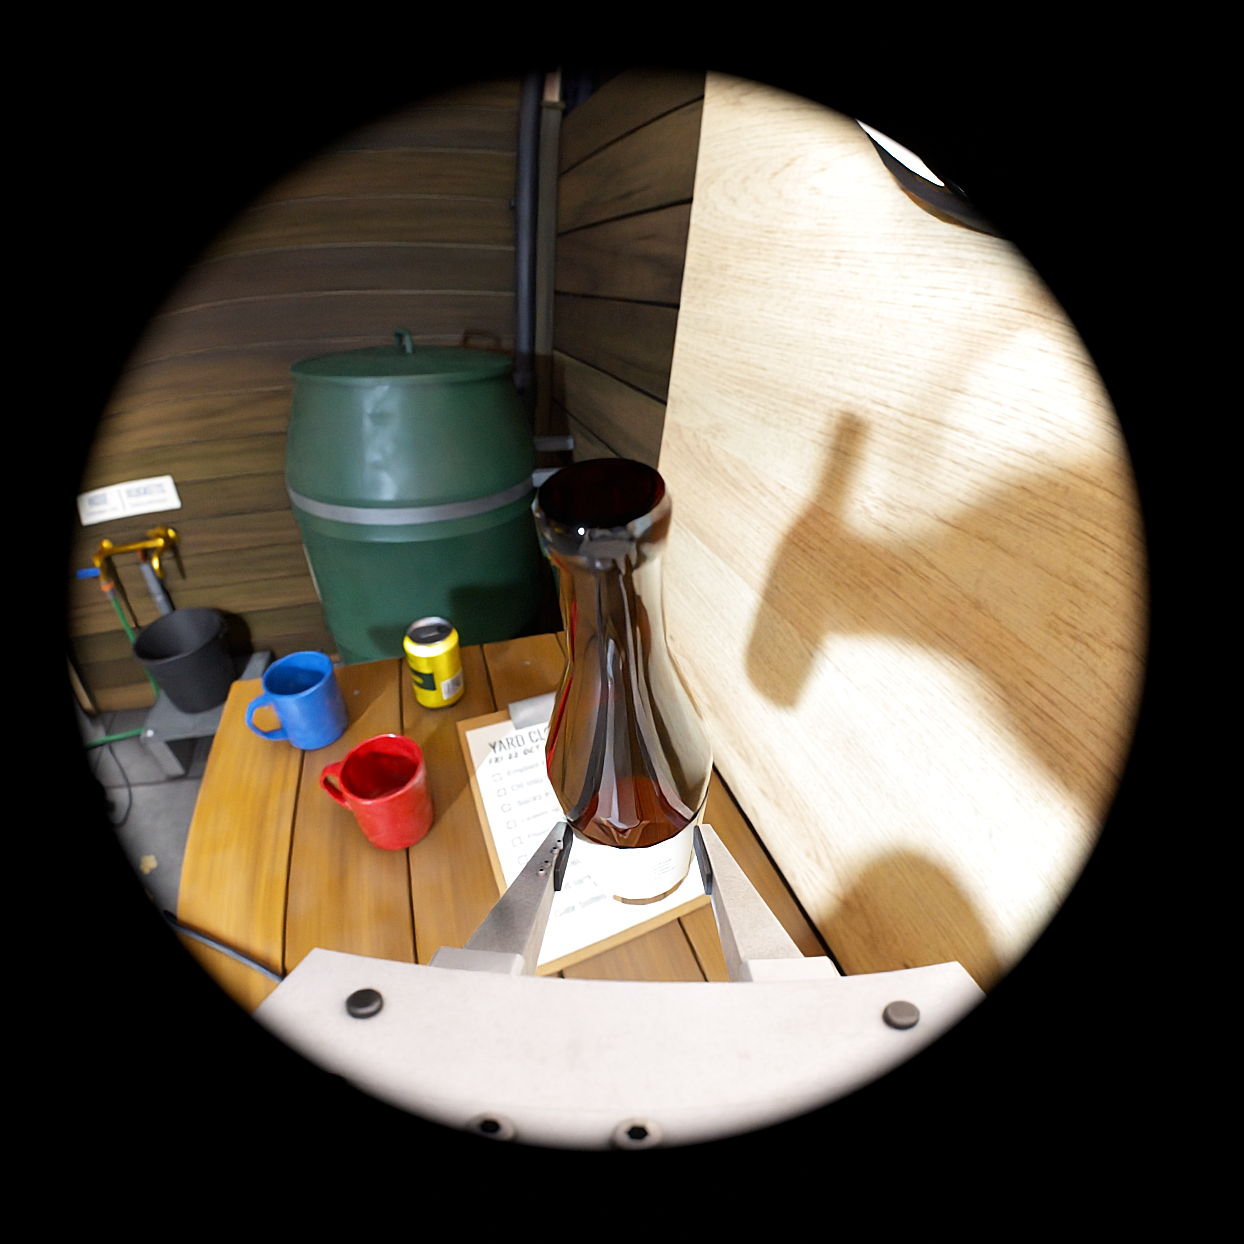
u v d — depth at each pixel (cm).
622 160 78.8
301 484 86.8
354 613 100.5
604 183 87.6
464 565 97.9
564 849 15.2
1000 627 24.9
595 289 100.6
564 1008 7.0
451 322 132.4
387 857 46.2
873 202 26.9
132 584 136.9
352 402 79.2
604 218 90.4
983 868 26.6
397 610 98.5
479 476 91.0
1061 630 21.6
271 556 151.0
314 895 42.0
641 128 72.1
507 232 123.6
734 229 40.6
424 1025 6.5
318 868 44.2
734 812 54.0
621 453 100.1
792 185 33.0
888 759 33.7
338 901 41.9
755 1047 6.1
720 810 54.2
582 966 39.7
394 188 108.0
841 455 34.3
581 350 114.7
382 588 95.1
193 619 144.6
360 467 82.4
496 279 129.8
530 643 76.3
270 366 121.4
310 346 122.6
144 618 144.6
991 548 24.8
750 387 42.9
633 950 41.2
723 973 39.8
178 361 110.5
